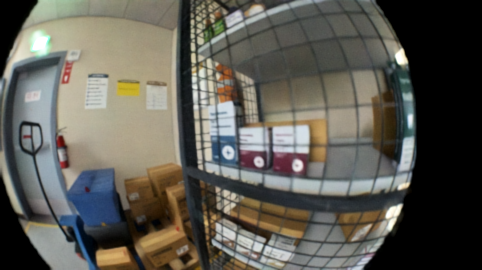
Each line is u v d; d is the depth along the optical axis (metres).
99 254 0.258
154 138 1.514
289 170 0.217
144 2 0.916
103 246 0.403
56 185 0.584
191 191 0.355
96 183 0.613
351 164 0.141
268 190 0.174
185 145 0.351
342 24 0.096
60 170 0.605
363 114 0.267
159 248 0.488
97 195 0.499
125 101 1.258
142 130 1.407
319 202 0.103
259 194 0.181
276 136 0.242
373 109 0.130
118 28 1.054
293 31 0.222
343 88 0.357
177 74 0.355
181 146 0.357
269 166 0.268
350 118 0.342
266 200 0.170
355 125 0.316
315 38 0.214
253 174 0.264
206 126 1.194
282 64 0.447
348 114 0.351
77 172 0.780
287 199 0.143
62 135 0.683
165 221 1.014
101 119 1.052
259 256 0.250
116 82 1.165
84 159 0.872
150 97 1.485
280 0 0.441
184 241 0.624
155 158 1.505
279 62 0.432
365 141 0.212
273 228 0.303
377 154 0.091
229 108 0.334
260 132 0.269
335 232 0.176
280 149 0.235
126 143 1.257
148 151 1.446
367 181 0.064
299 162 0.201
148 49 1.426
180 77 0.346
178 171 1.237
